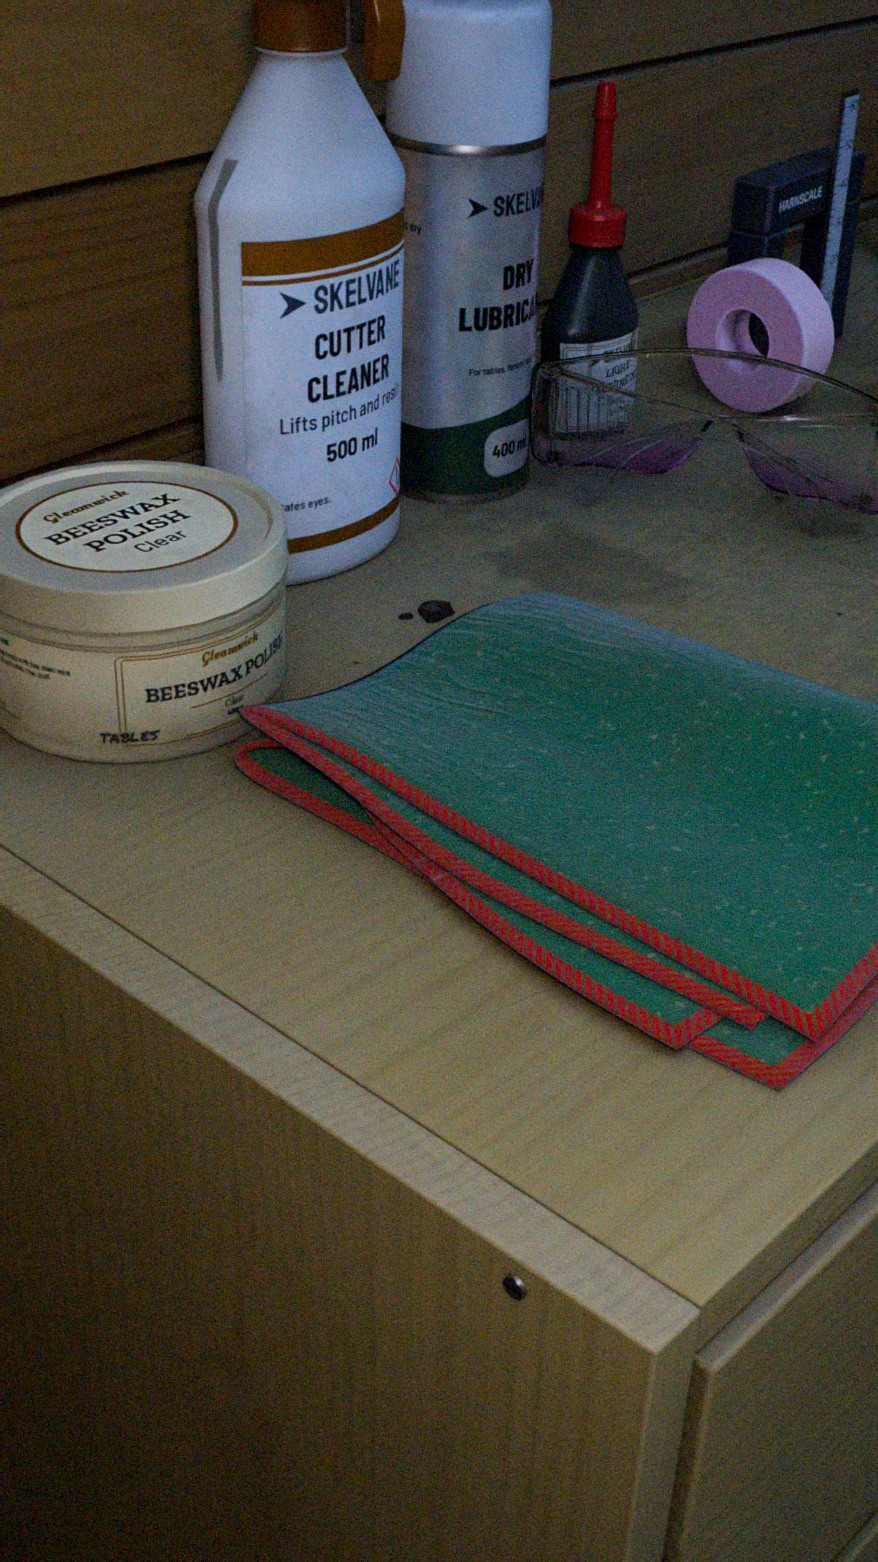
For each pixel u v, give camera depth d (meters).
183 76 0.753
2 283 0.727
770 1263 0.441
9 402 0.752
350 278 0.670
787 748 0.583
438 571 0.735
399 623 0.696
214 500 0.637
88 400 0.782
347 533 0.722
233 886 0.551
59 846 0.567
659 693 0.616
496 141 0.713
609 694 0.623
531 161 0.727
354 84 0.654
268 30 0.632
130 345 0.787
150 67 0.739
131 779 0.600
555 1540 0.464
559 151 0.945
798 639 0.694
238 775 0.603
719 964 0.506
